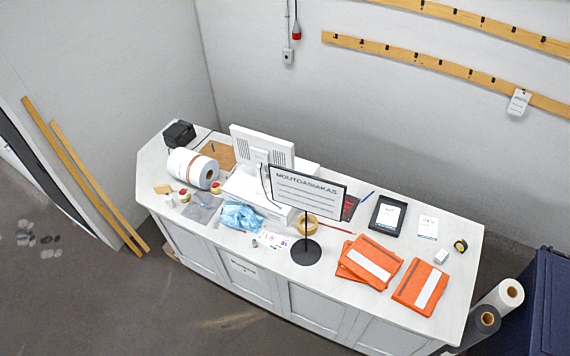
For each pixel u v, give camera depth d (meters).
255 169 1.859
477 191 2.587
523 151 2.088
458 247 1.562
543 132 1.893
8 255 2.732
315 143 3.167
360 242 1.593
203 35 2.805
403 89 2.295
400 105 2.407
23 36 1.412
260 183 1.726
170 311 2.432
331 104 2.731
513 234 2.681
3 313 2.315
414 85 2.224
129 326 2.327
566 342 1.181
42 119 1.715
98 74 2.006
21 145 2.043
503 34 1.602
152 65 2.451
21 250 2.777
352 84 2.486
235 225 1.698
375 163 2.972
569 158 1.891
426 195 2.933
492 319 1.353
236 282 2.199
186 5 2.488
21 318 2.292
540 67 1.618
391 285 1.481
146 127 2.662
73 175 1.999
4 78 1.404
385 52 2.130
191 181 1.829
